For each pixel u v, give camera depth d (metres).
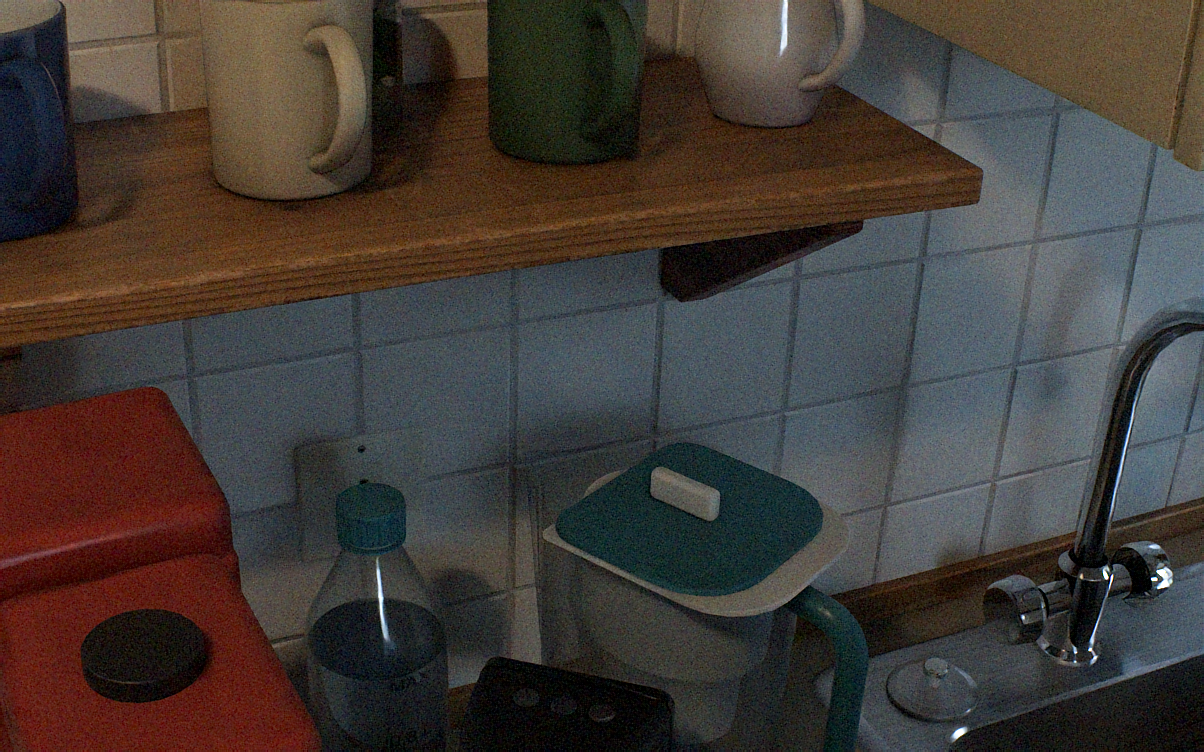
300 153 0.716
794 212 0.764
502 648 1.102
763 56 0.810
